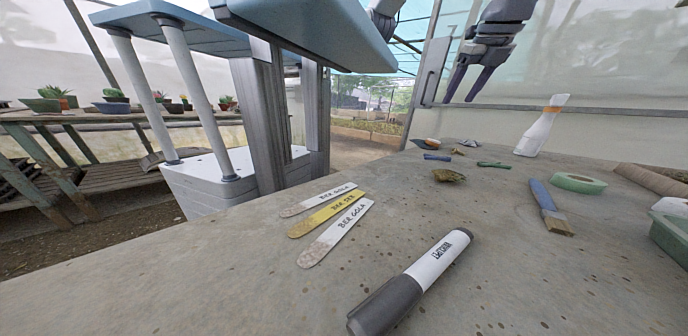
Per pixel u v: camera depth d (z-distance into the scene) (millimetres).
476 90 398
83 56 1195
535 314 108
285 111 500
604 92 619
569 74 657
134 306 101
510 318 106
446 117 976
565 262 148
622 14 554
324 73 1536
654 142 587
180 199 666
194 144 1822
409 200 233
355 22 277
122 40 434
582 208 237
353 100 18096
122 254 134
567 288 126
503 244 165
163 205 1178
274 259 136
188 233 157
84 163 1372
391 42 3733
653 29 530
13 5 991
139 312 99
